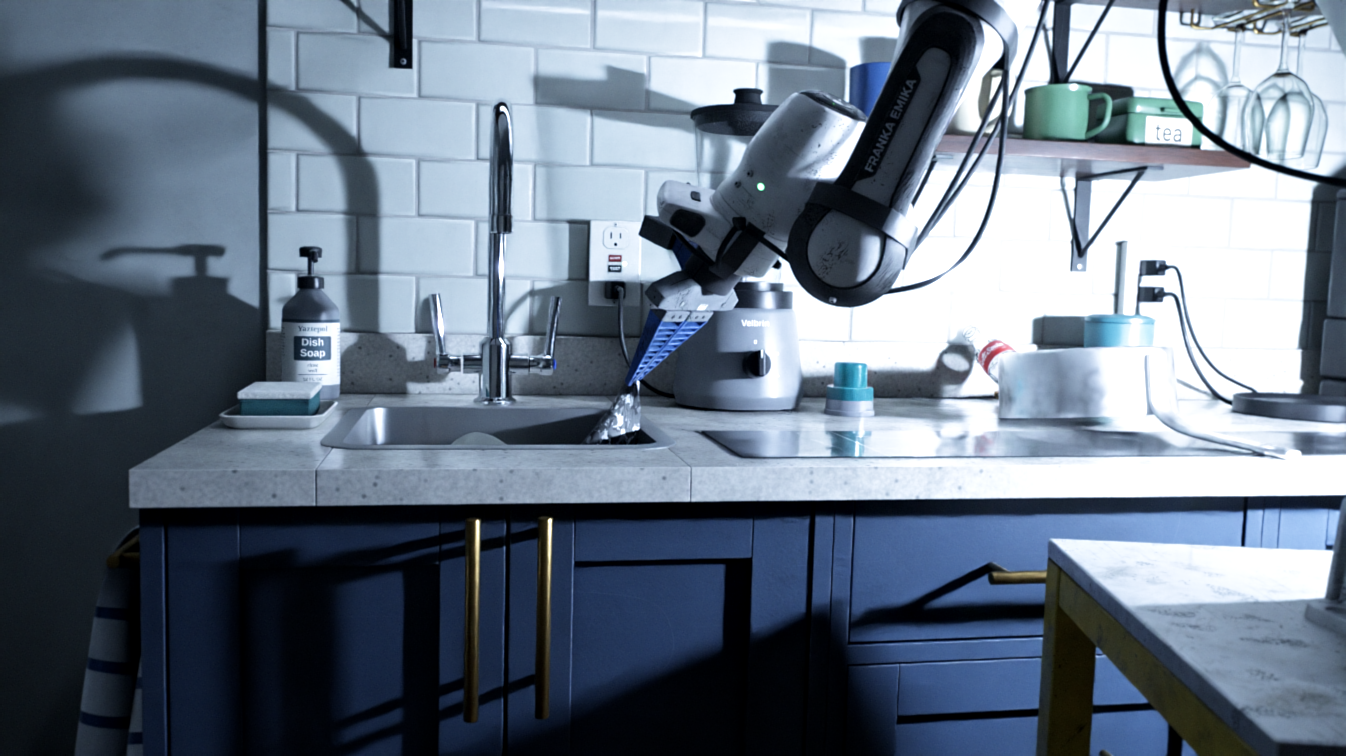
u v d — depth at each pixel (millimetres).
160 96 1349
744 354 1302
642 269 1475
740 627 964
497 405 1313
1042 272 1589
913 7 883
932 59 859
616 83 1446
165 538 861
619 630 943
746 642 966
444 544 899
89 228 1347
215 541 864
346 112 1384
